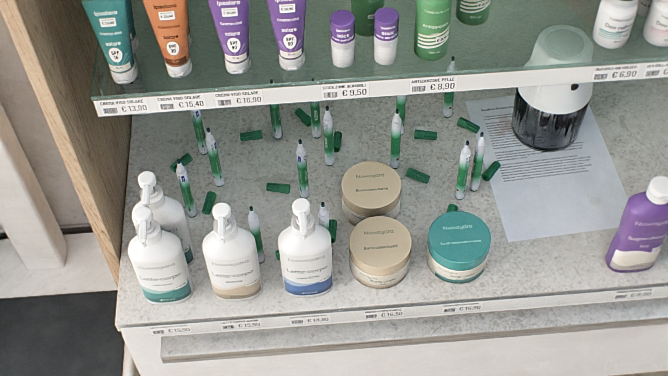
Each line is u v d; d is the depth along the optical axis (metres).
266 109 1.559
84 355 1.666
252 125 1.538
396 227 1.329
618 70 1.146
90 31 1.297
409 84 1.140
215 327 1.328
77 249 1.814
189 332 1.334
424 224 1.406
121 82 1.126
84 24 1.263
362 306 1.322
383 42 1.111
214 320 1.323
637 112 1.535
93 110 1.282
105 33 1.071
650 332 1.462
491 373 1.541
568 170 1.463
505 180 1.454
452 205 1.407
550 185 1.445
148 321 1.315
